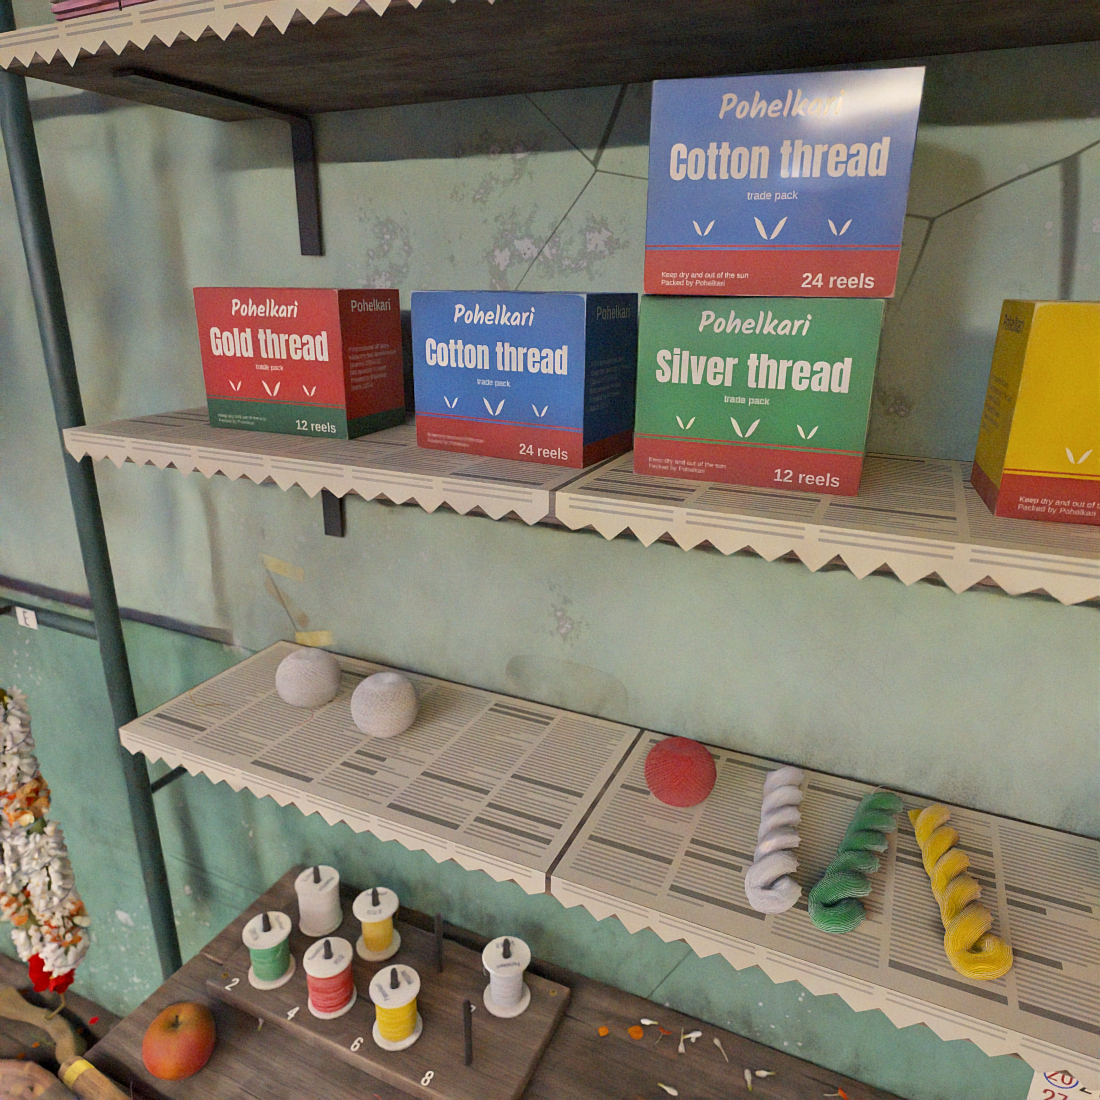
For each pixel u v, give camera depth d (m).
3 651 1.278
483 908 0.978
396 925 0.974
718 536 0.465
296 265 0.821
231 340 0.669
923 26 0.481
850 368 0.476
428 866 0.998
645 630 0.771
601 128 0.653
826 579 0.682
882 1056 0.796
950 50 0.529
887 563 0.429
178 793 1.185
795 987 0.816
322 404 0.654
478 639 0.861
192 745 0.758
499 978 0.847
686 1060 0.831
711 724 0.770
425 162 0.727
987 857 0.620
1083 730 0.630
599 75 0.605
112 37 0.546
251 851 1.149
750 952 0.541
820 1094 0.797
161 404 0.963
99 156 0.891
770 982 0.828
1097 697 0.618
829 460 0.496
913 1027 0.772
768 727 0.745
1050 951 0.533
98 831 1.314
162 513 1.019
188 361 0.924
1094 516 0.441
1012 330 0.463
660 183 0.475
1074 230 0.541
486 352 0.574
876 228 0.452
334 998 0.844
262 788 0.715
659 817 0.663
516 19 0.477
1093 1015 0.486
